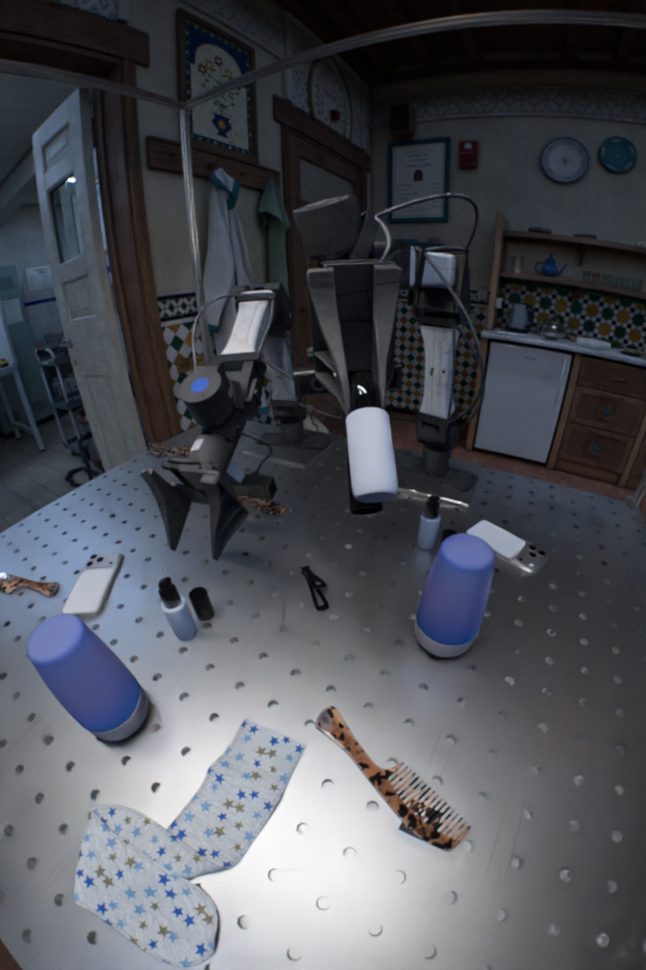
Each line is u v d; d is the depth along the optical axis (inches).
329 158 73.88
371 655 17.36
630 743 11.76
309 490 31.12
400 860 9.47
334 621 19.30
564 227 77.10
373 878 8.99
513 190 78.18
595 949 5.61
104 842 9.09
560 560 22.56
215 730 13.92
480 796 11.51
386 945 7.03
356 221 12.40
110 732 12.07
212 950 6.63
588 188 68.16
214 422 17.68
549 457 92.91
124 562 23.32
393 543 24.88
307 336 90.88
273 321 24.71
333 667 16.83
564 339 87.71
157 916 7.38
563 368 78.55
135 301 48.70
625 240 70.43
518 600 19.88
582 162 64.58
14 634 17.30
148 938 6.69
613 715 13.08
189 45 33.10
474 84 64.97
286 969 6.40
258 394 20.42
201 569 22.87
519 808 10.54
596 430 82.51
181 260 51.44
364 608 20.04
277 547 24.76
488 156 75.78
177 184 44.88
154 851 9.23
